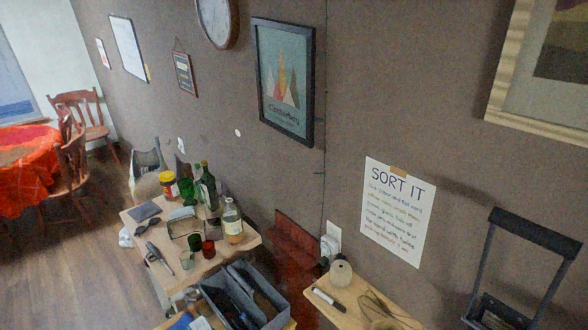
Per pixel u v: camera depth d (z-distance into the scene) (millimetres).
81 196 3144
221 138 1640
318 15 851
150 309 2188
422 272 892
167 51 1790
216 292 1337
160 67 1977
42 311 2202
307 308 1429
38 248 2735
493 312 756
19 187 2554
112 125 4248
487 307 764
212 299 1313
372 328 908
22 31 3356
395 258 956
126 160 4052
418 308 956
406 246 901
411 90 720
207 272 1377
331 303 1024
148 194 2258
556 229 593
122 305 2223
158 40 1838
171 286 1284
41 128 3083
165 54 1831
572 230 573
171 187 1747
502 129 603
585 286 589
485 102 609
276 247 1469
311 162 1111
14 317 2168
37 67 3538
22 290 2360
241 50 1201
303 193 1223
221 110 1522
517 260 671
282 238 1367
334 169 1028
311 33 853
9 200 2502
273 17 994
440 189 753
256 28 1037
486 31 566
